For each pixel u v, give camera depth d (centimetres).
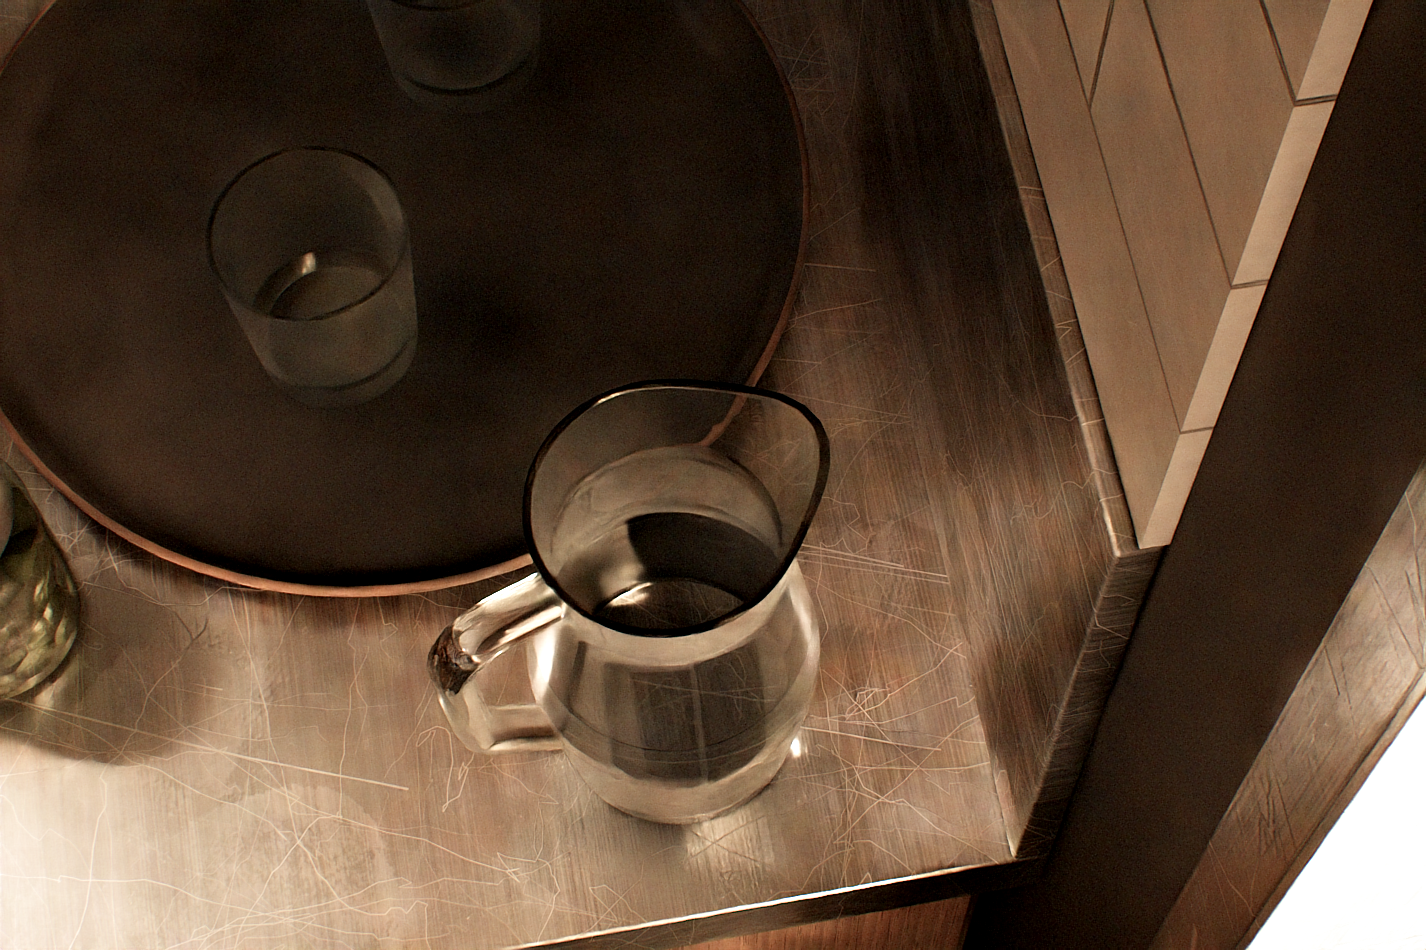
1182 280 61.5
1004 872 99.5
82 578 103.5
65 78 112.7
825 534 103.9
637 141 111.1
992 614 93.3
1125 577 72.7
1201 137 57.7
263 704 101.2
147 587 103.3
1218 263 58.1
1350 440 53.6
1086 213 70.5
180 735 100.7
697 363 106.6
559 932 97.3
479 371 106.6
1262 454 60.4
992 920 117.6
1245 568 63.6
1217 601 67.0
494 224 109.4
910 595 102.8
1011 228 77.7
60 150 111.2
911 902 101.1
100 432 105.6
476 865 98.4
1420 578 49.7
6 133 110.8
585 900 97.8
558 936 97.2
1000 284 81.0
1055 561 79.6
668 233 109.2
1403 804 58.0
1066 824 94.5
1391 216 48.8
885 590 102.9
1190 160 58.9
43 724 100.9
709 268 108.5
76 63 113.0
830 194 110.5
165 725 100.8
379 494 104.3
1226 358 60.7
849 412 106.2
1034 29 73.1
